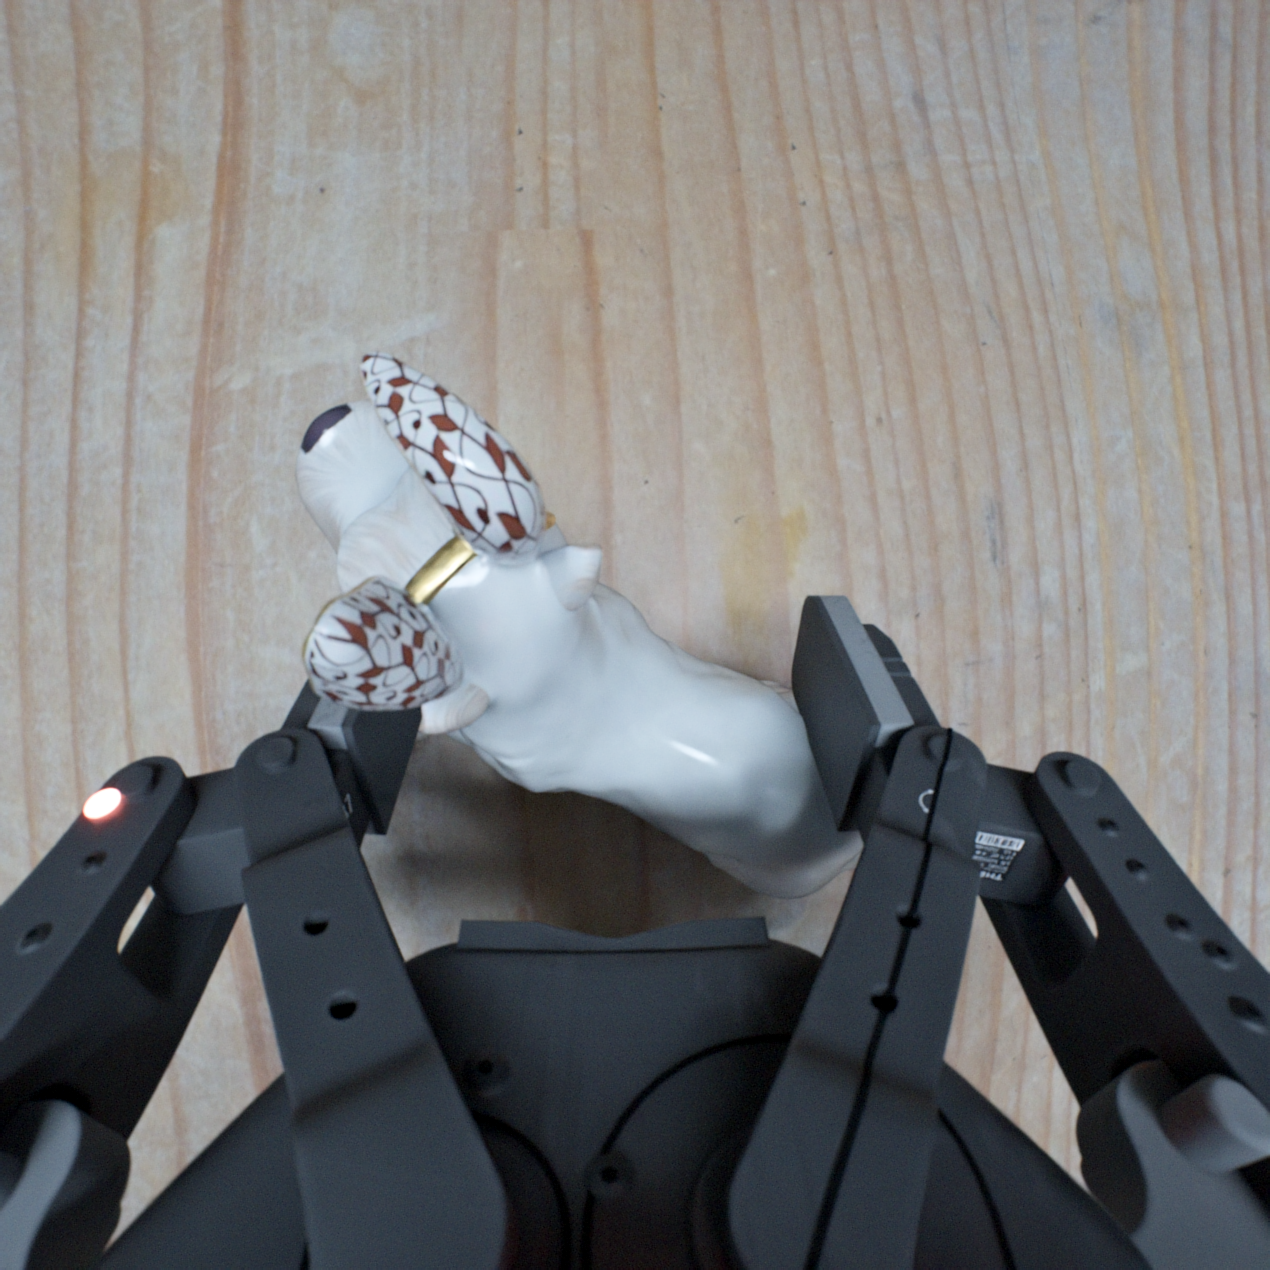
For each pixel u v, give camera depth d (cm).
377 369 5.4
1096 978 6.4
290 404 15.2
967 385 17.3
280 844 6.7
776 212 16.9
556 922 15.4
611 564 15.9
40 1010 5.0
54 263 14.6
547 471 15.9
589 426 16.0
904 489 16.9
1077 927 8.0
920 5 17.9
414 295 15.7
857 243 17.1
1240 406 18.6
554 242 16.1
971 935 16.6
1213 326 18.6
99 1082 5.6
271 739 7.8
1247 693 18.1
